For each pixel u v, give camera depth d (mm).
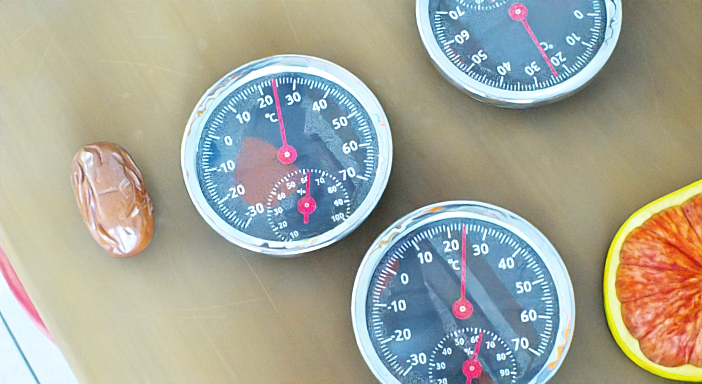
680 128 416
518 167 414
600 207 408
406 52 430
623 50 426
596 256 403
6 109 431
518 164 414
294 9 438
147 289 407
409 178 415
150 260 410
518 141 417
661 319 388
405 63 429
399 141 419
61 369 1211
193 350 399
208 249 410
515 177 413
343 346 397
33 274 410
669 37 427
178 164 421
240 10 439
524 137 418
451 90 425
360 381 393
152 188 418
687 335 387
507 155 416
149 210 401
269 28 436
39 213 417
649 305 390
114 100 430
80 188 396
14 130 428
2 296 1239
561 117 419
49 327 406
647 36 428
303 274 406
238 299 404
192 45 435
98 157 398
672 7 431
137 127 426
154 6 441
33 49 438
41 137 427
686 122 416
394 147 419
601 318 396
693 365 384
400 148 419
